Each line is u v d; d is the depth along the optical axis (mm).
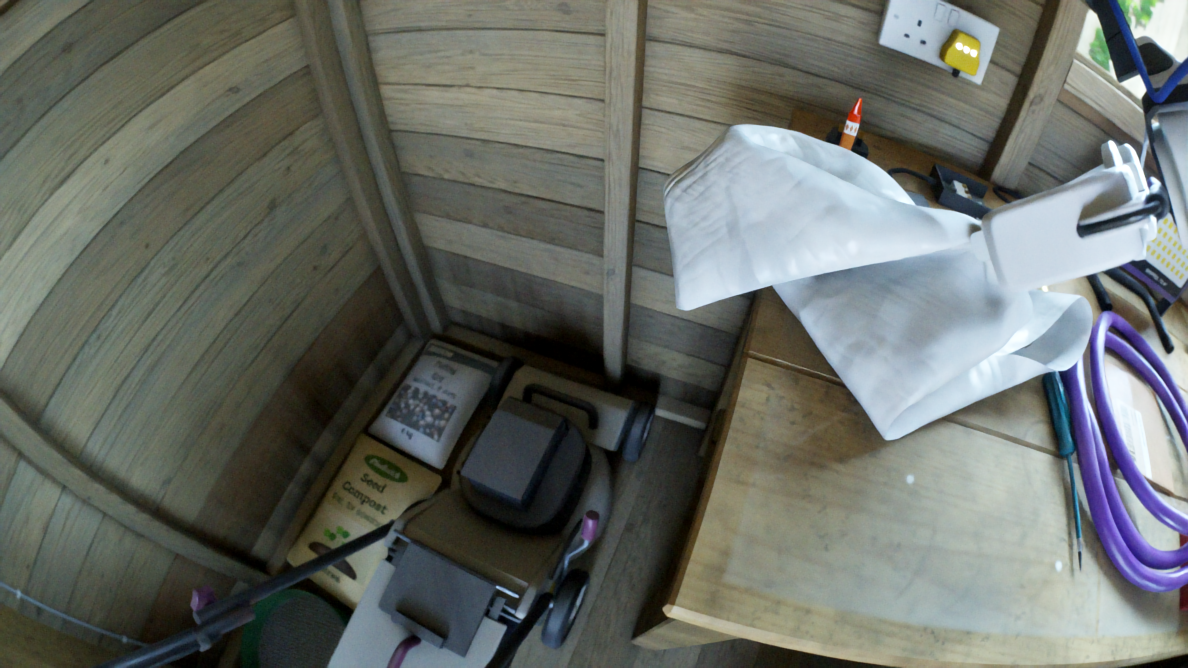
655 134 689
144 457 521
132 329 475
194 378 629
